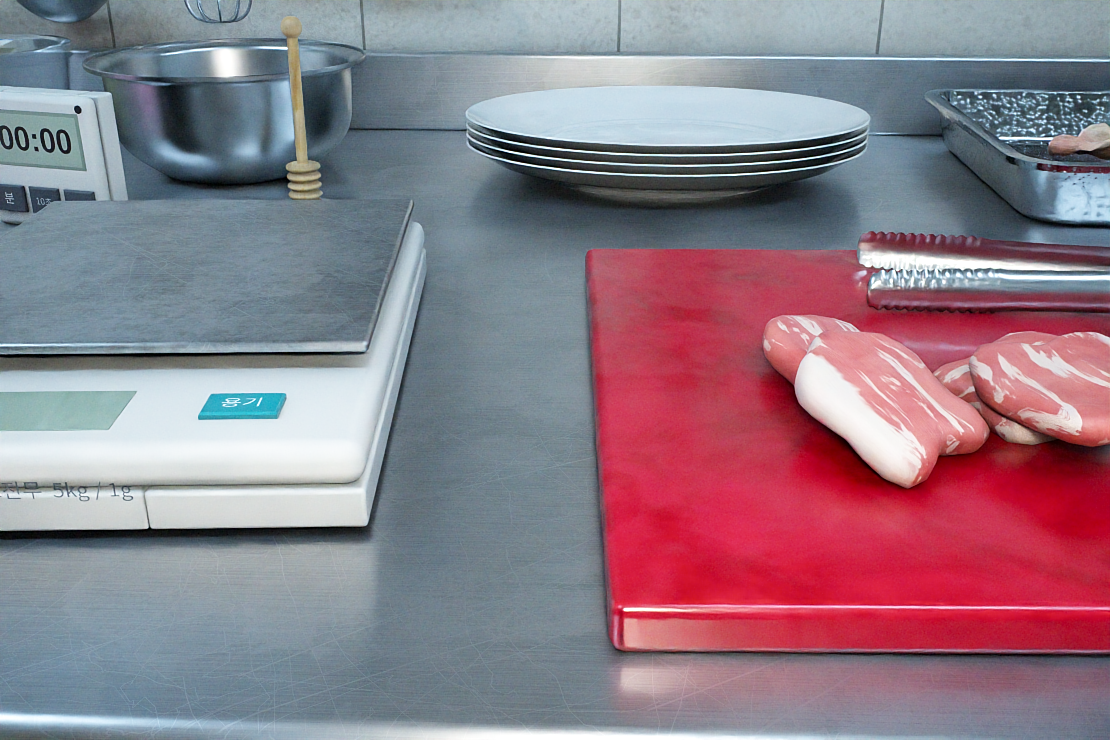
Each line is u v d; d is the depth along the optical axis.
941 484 0.334
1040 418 0.334
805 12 0.852
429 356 0.464
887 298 0.463
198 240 0.471
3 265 0.440
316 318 0.387
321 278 0.426
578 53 0.857
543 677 0.277
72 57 0.871
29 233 0.479
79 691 0.272
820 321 0.417
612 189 0.684
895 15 0.850
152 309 0.395
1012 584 0.287
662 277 0.508
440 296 0.531
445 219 0.652
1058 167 0.610
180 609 0.303
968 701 0.270
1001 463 0.347
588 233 0.627
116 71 0.746
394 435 0.398
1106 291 0.456
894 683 0.276
